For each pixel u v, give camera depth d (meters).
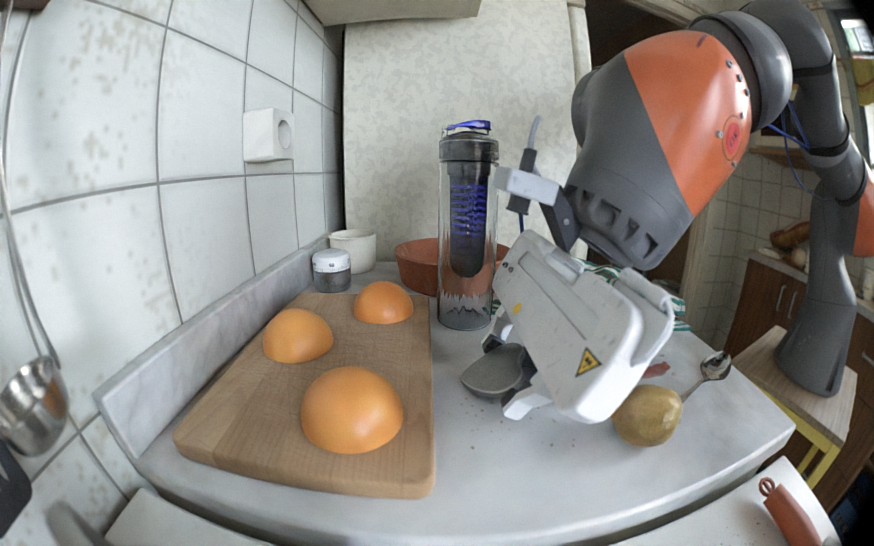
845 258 0.366
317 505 0.147
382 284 0.369
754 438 0.126
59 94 0.086
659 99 0.143
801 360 0.262
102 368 0.144
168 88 0.195
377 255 0.688
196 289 0.269
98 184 0.142
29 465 0.051
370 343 0.307
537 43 0.532
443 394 0.257
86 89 0.109
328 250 0.501
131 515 0.107
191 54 0.211
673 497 0.118
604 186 0.177
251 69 0.323
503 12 0.516
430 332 0.335
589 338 0.163
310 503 0.147
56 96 0.084
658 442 0.152
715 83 0.114
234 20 0.259
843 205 0.151
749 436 0.131
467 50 0.550
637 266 0.198
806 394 0.219
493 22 0.526
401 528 0.135
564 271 0.207
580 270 0.260
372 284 0.374
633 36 1.786
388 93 0.588
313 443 0.178
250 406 0.205
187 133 0.235
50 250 0.104
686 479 0.126
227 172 0.313
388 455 0.172
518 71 0.555
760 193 0.925
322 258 0.472
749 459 0.112
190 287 0.259
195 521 0.126
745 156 0.993
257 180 0.382
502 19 0.521
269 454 0.163
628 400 0.173
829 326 0.202
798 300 0.547
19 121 0.059
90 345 0.136
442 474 0.175
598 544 0.140
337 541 0.134
